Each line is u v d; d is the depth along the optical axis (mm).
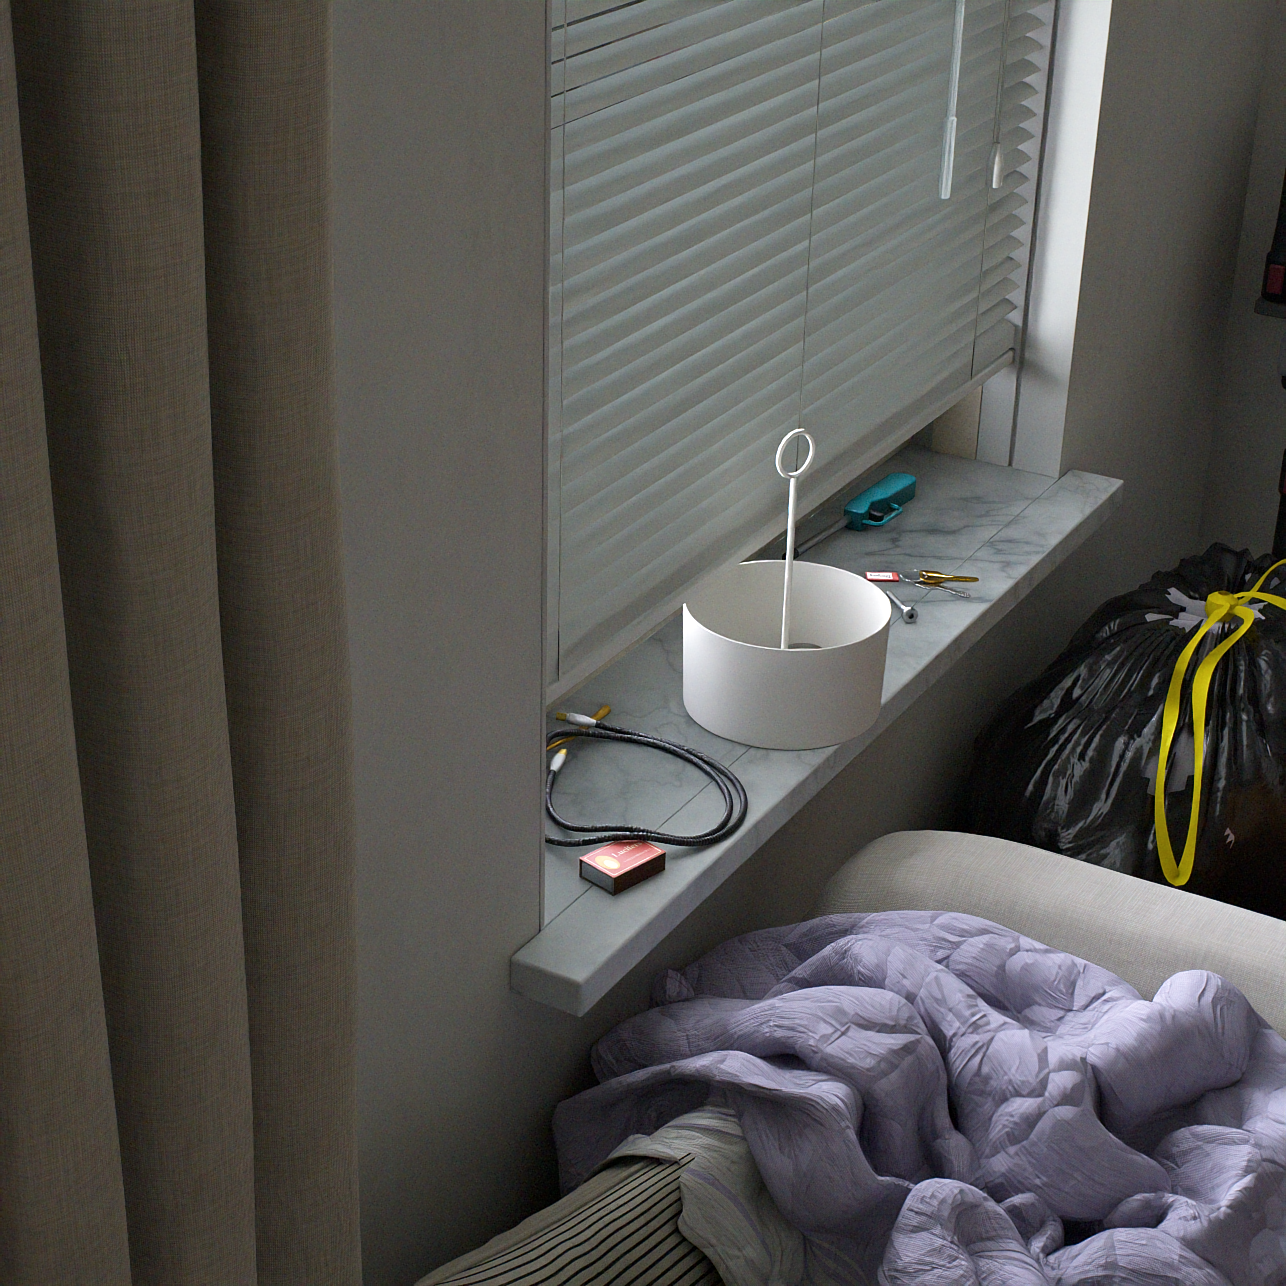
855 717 1934
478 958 1616
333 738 1180
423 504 1416
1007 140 2281
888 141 2029
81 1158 1027
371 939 1488
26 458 888
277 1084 1257
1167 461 2787
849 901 1890
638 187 1710
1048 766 2222
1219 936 1782
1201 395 2844
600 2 1574
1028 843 2201
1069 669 2331
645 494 1819
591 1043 1807
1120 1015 1676
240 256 1038
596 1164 1688
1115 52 2278
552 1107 1775
